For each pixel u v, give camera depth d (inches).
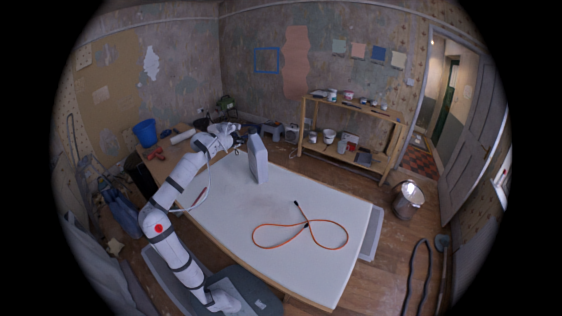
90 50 31.46
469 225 30.09
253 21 85.00
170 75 86.69
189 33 83.90
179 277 13.78
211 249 46.34
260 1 74.88
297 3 66.42
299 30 75.11
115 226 43.10
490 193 22.64
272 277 18.16
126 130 70.61
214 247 47.10
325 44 72.44
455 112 64.58
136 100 71.98
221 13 92.28
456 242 33.70
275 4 71.51
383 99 69.91
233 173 35.81
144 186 49.91
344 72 74.90
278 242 22.86
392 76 61.90
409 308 23.15
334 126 92.81
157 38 66.81
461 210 40.11
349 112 83.82
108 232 39.18
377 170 69.22
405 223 51.98
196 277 15.05
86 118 44.08
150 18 55.24
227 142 26.11
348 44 66.27
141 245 40.82
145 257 37.33
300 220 26.29
